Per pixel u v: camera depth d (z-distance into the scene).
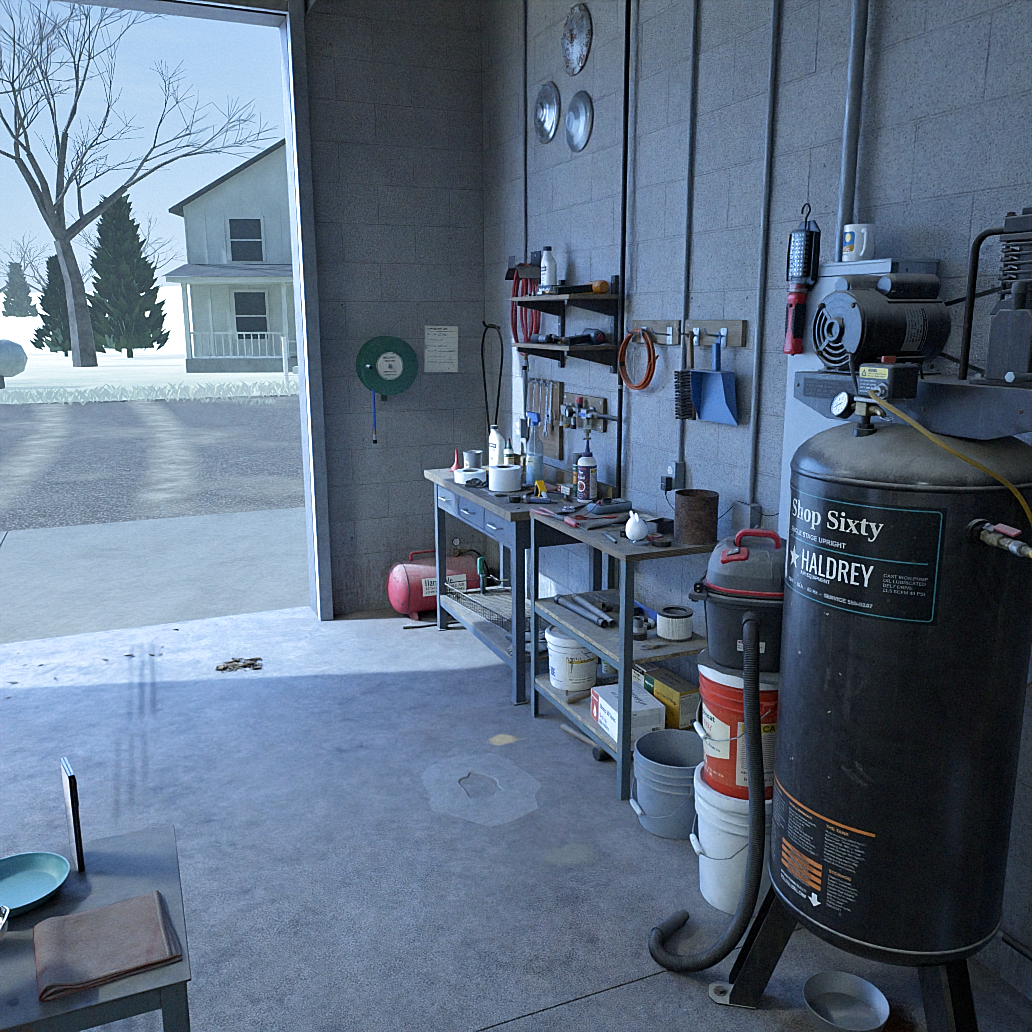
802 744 2.031
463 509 4.483
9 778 3.472
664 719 3.370
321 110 4.806
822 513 1.908
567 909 2.688
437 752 3.654
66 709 4.077
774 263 2.989
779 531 2.827
